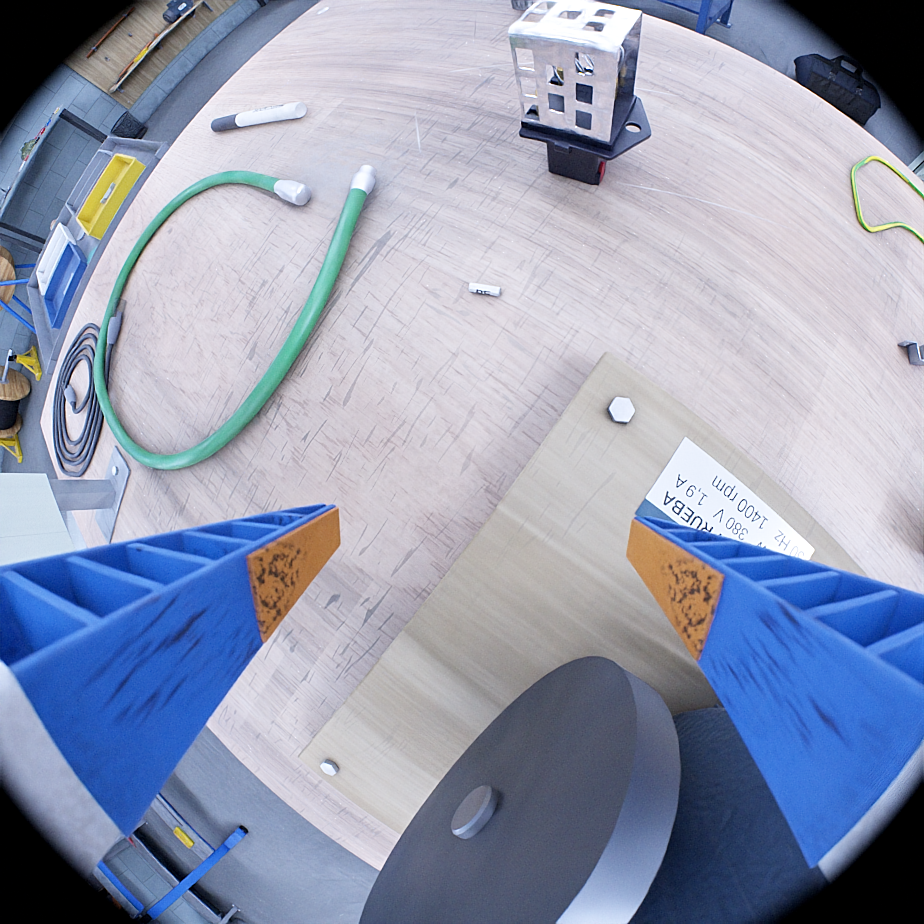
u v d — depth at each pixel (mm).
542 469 161
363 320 206
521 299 186
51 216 1743
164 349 252
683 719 113
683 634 66
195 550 67
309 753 186
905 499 127
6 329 1886
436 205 199
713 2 695
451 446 192
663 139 166
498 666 162
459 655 166
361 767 177
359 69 223
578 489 157
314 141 226
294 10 1564
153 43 1275
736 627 50
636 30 89
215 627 50
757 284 155
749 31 810
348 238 202
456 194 196
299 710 211
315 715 208
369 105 216
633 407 149
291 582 76
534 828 58
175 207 260
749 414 157
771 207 151
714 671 53
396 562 197
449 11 206
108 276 295
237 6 1577
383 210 207
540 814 62
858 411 139
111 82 1335
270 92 249
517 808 71
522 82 188
